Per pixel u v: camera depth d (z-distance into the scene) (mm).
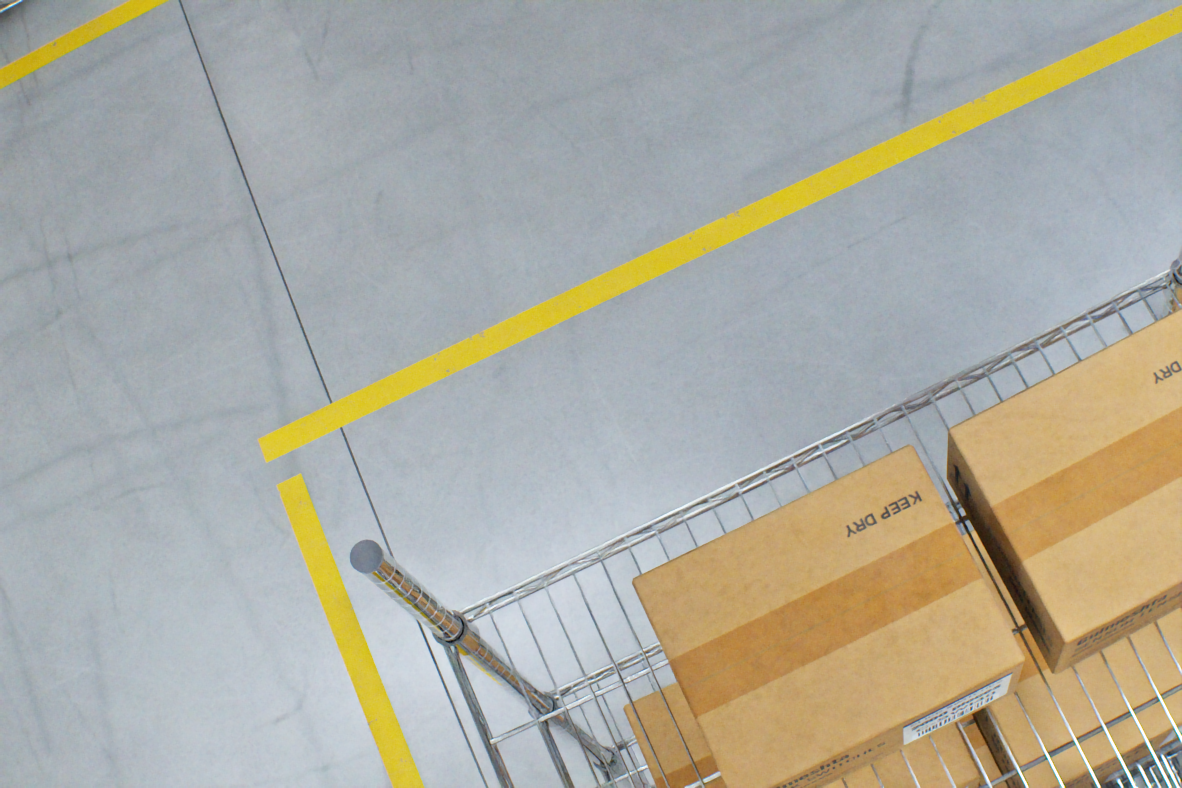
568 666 2900
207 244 3308
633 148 3213
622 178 3196
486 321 3145
